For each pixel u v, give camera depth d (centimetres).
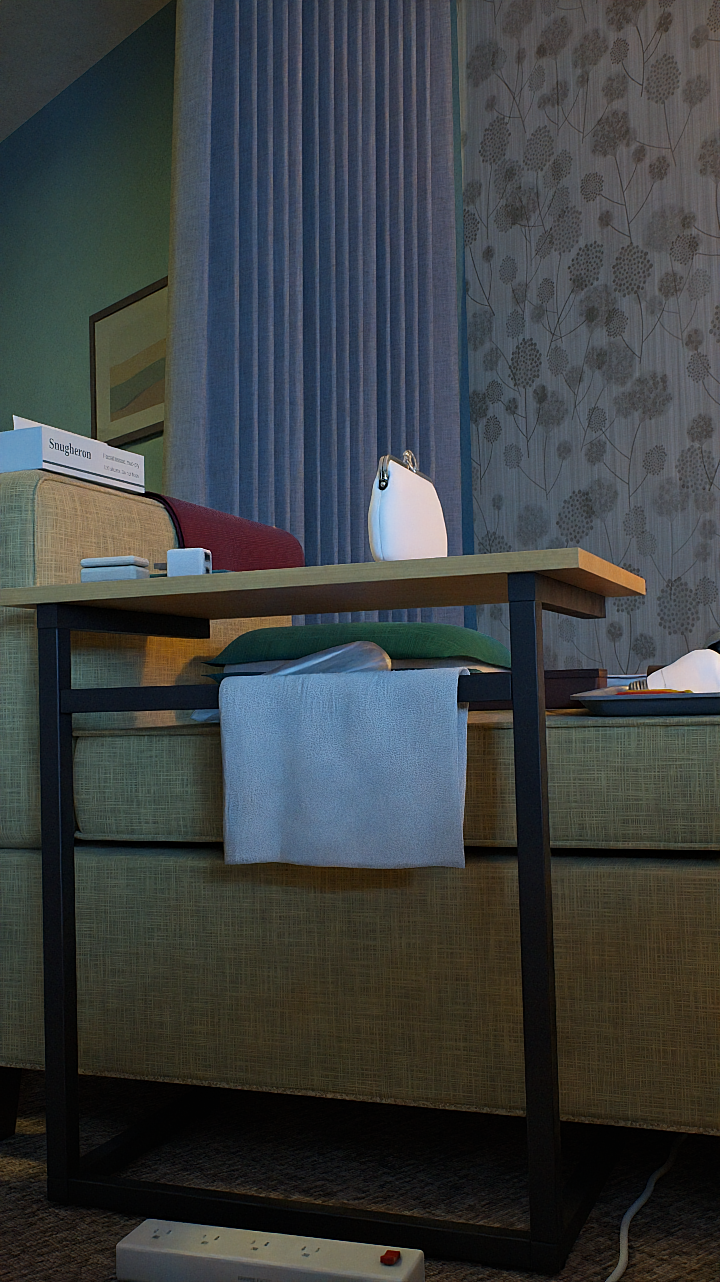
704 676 134.3
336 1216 118.0
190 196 230.2
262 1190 132.4
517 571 112.4
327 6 249.1
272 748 122.0
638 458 241.9
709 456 229.7
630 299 243.6
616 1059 119.6
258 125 240.2
